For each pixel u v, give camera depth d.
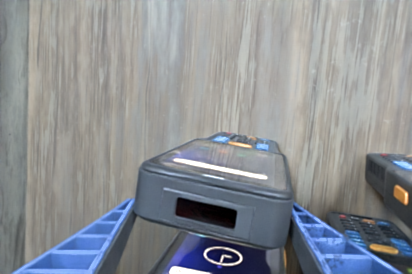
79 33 0.362
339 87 0.315
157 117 0.353
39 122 0.382
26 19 1.391
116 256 0.134
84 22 0.359
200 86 0.341
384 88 0.307
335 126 0.319
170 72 0.346
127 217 0.152
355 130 0.316
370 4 0.303
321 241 0.131
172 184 0.148
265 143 0.287
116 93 0.360
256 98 0.331
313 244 0.128
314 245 0.127
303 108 0.323
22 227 1.493
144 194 0.152
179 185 0.147
